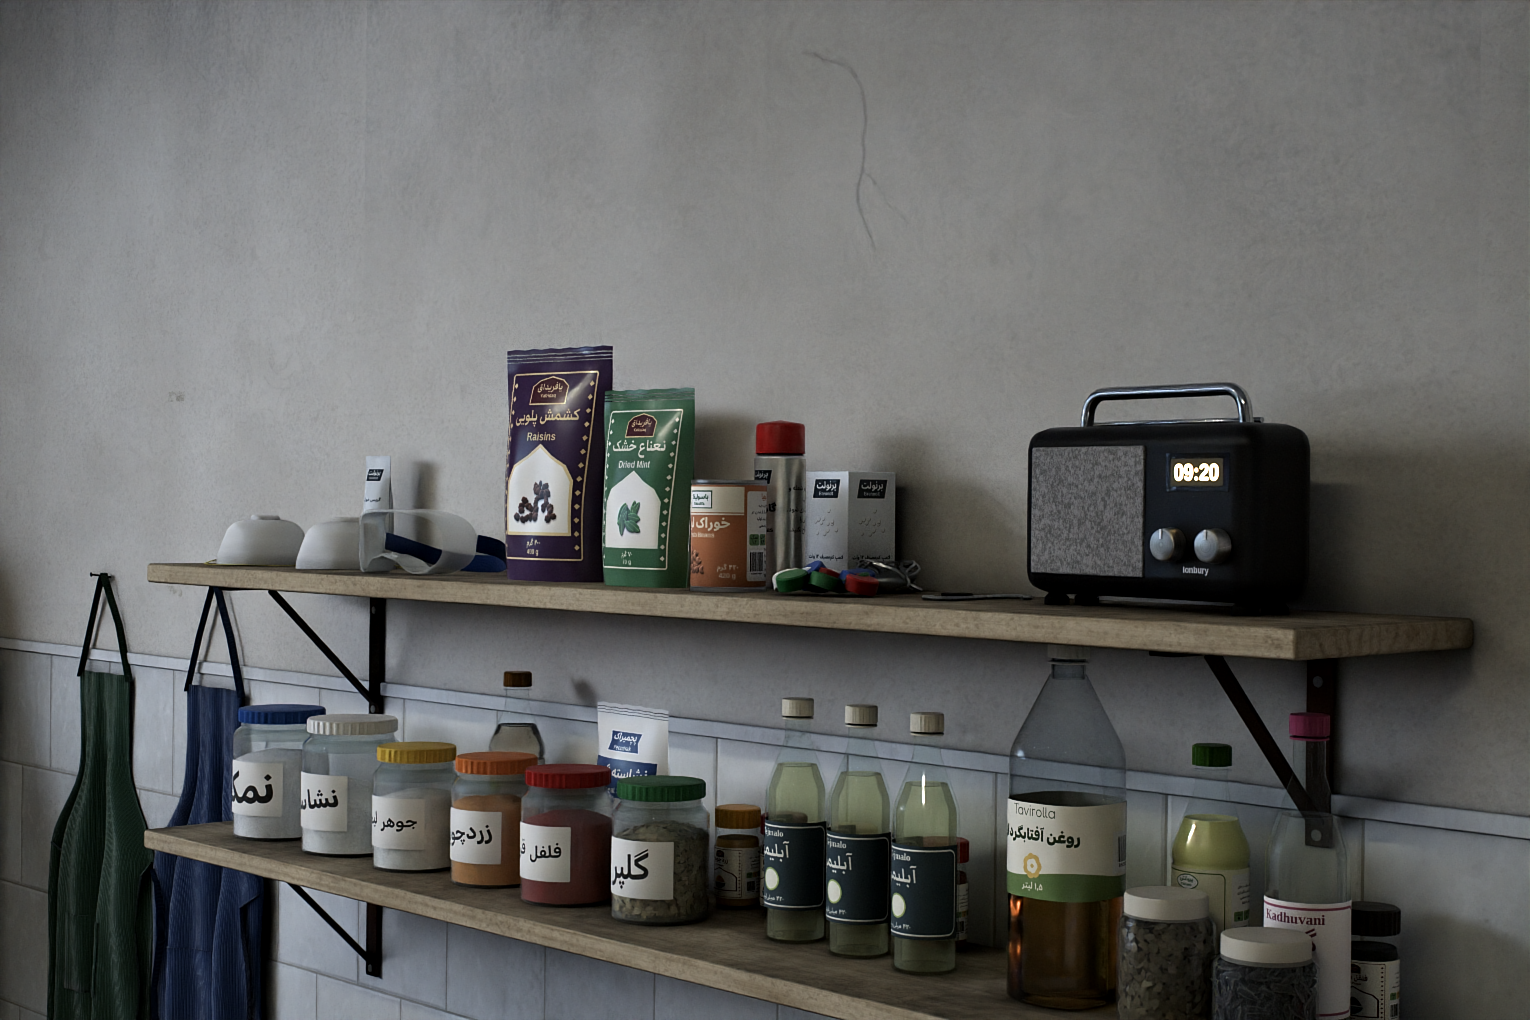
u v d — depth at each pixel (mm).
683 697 2470
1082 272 2067
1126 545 1839
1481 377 1774
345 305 2970
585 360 2359
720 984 2038
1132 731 2022
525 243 2685
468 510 2765
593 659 2585
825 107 2314
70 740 3538
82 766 3489
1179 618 1717
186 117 3283
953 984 1967
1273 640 1611
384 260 2904
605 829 2340
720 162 2432
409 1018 2850
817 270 2321
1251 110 1934
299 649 3047
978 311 2160
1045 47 2101
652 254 2513
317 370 3019
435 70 2823
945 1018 1841
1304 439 1783
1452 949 1789
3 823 3711
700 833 2251
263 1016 3108
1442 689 1797
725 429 2423
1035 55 2110
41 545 3617
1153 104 2010
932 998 1910
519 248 2693
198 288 3254
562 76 2635
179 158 3297
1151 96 2011
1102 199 2051
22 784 3661
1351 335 1860
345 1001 2958
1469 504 1781
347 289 2967
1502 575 1760
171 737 3302
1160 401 2002
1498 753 1761
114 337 3441
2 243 3730
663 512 2212
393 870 2537
